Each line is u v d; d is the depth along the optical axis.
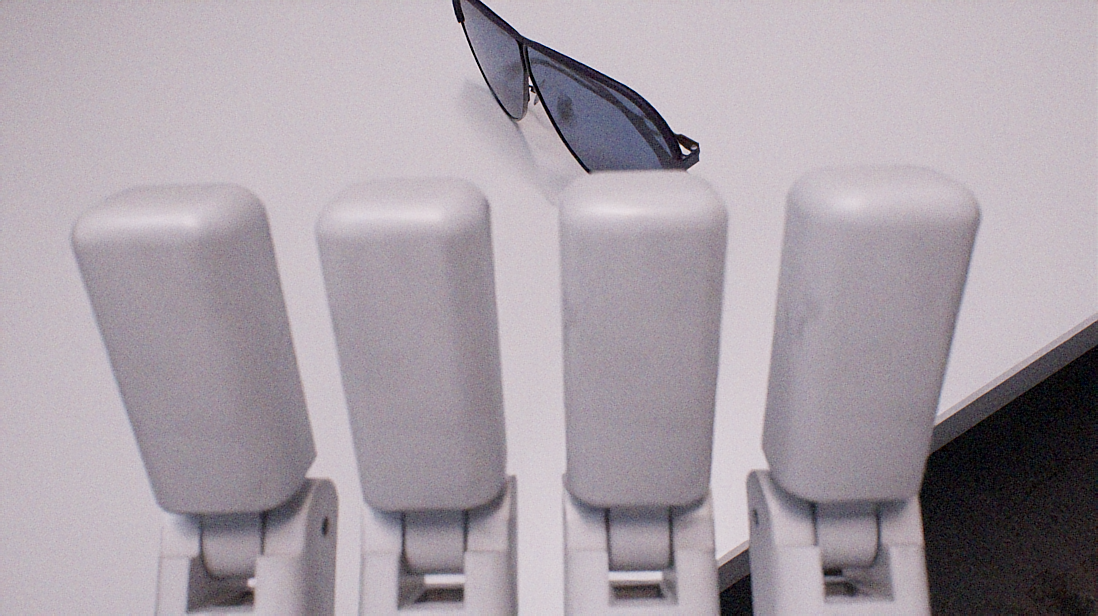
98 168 0.374
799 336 0.061
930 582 0.833
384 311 0.058
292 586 0.069
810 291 0.059
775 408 0.068
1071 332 0.205
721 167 0.273
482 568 0.068
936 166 0.250
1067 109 0.251
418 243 0.056
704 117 0.291
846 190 0.056
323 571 0.074
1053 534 0.834
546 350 0.242
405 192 0.059
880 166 0.062
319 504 0.074
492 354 0.063
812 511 0.070
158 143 0.375
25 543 0.244
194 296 0.058
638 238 0.055
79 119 0.409
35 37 0.491
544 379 0.235
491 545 0.070
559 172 0.292
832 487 0.065
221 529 0.070
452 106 0.335
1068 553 0.820
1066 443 0.888
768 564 0.070
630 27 0.340
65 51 0.467
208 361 0.060
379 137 0.334
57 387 0.285
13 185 0.384
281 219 0.315
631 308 0.058
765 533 0.071
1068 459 0.877
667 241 0.055
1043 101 0.256
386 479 0.065
